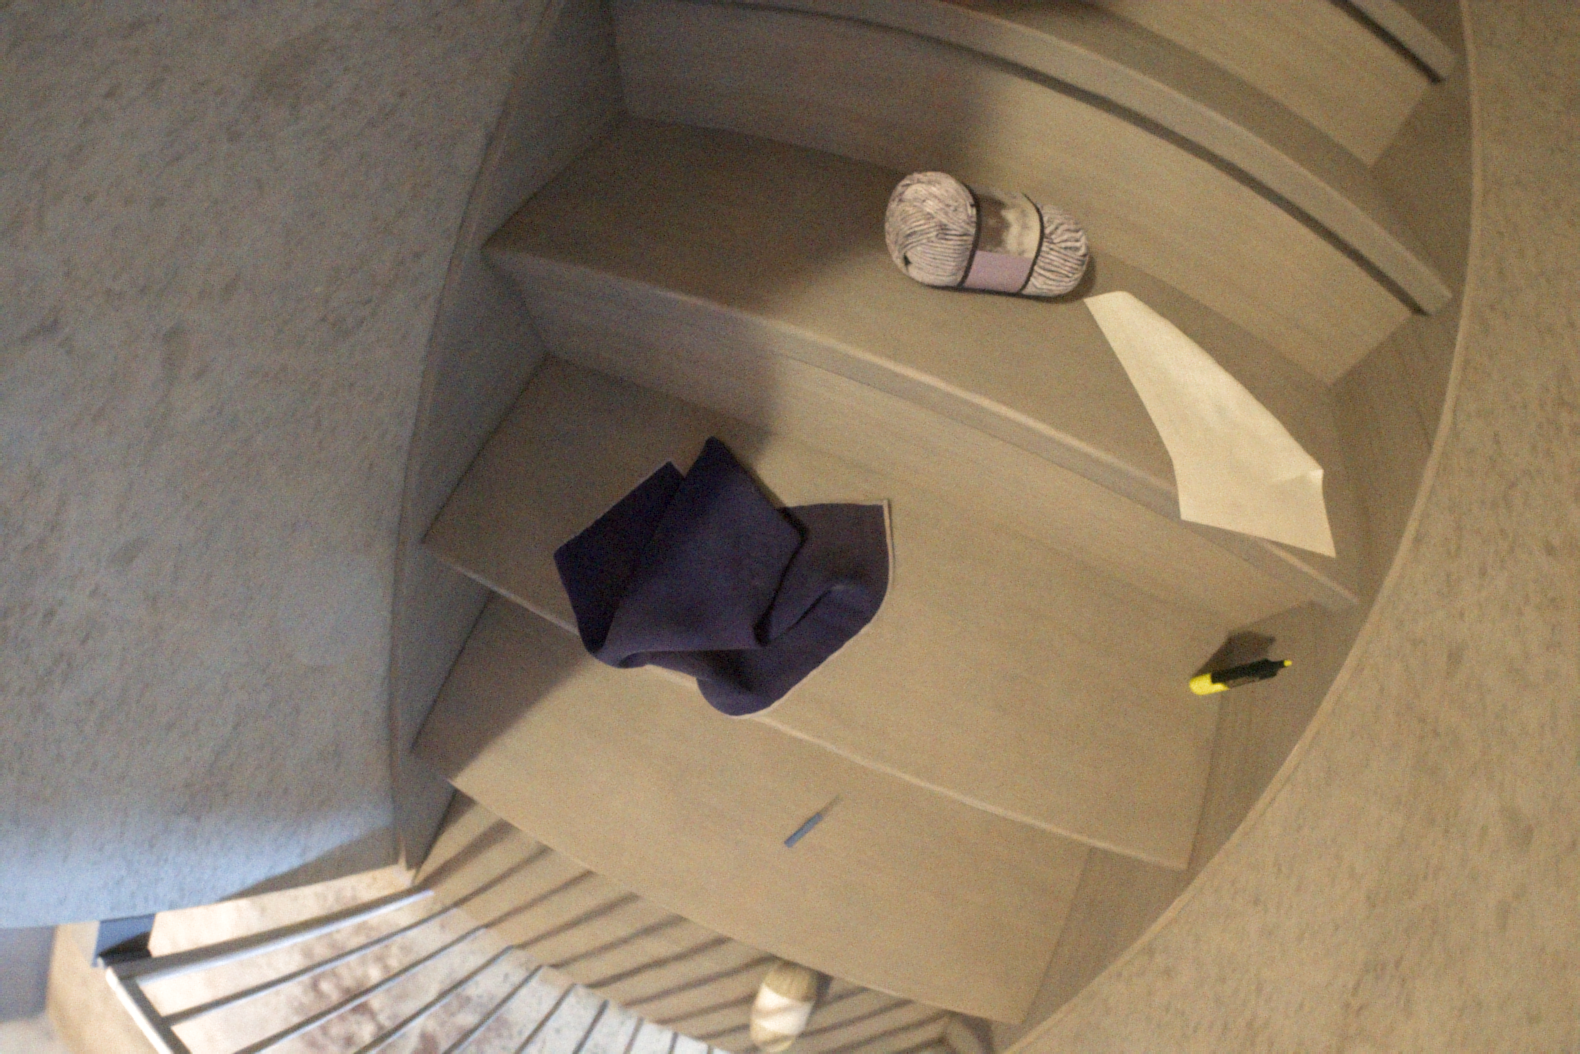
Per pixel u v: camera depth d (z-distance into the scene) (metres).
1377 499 0.306
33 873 0.142
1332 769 0.287
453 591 0.617
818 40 0.384
